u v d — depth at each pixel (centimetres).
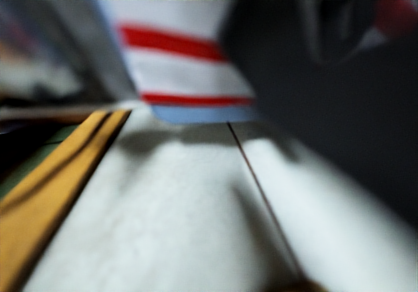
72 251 12.5
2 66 5.4
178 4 6.4
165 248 13.2
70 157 10.4
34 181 15.6
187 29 7.3
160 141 24.9
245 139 27.4
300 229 15.5
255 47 6.7
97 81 10.0
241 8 5.3
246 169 21.5
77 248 12.7
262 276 12.3
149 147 23.5
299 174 21.6
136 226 14.4
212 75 10.0
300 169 22.4
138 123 28.6
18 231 12.0
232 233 14.6
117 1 6.0
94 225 14.2
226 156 23.3
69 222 14.2
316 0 7.0
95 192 16.8
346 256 13.9
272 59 7.4
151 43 7.6
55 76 6.9
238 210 16.5
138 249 13.0
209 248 13.5
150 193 17.3
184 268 12.2
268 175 21.0
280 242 14.4
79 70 8.2
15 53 5.6
